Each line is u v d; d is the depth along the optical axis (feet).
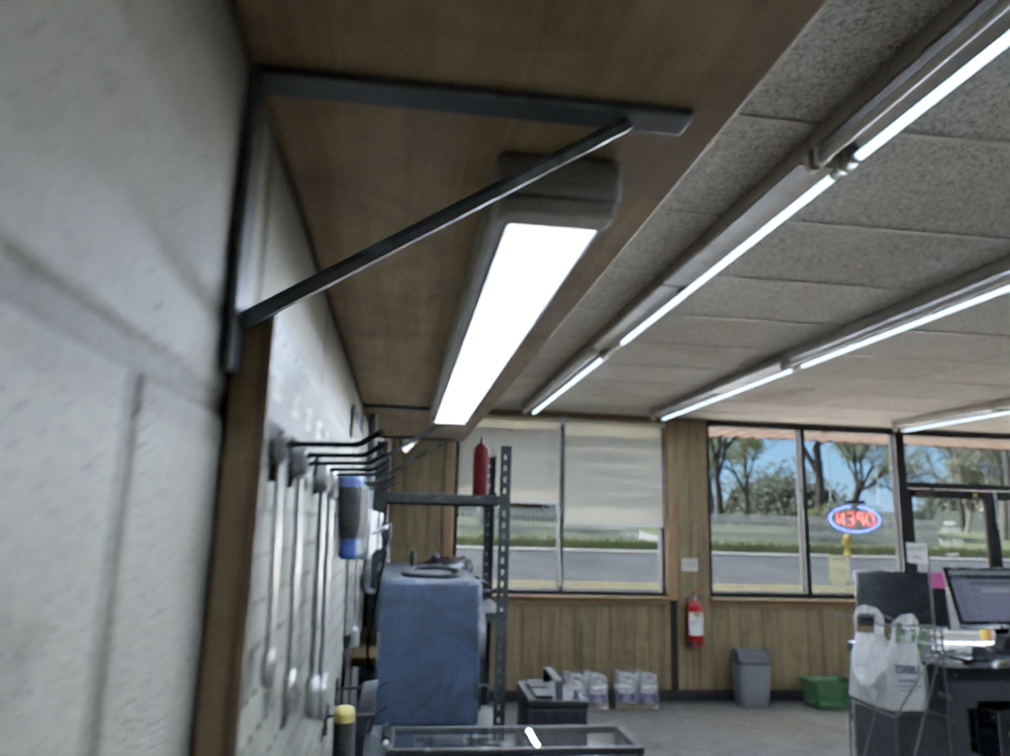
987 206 8.028
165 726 1.111
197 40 1.095
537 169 1.484
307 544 2.092
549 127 1.620
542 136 1.658
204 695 1.266
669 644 22.779
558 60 1.384
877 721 12.098
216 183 1.243
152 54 0.915
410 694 4.515
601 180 1.733
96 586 0.838
